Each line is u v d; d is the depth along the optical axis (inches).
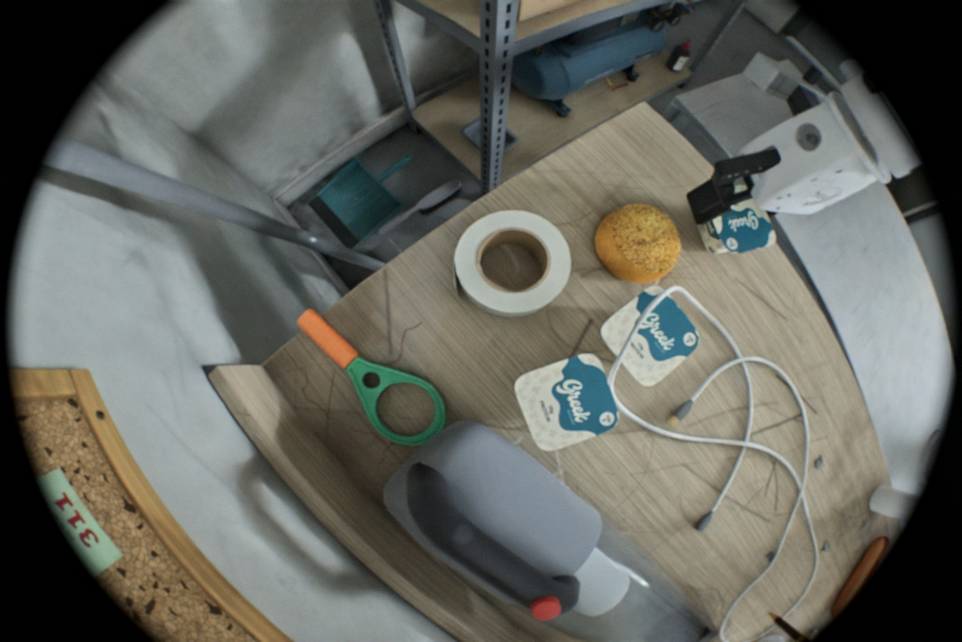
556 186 13.94
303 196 48.82
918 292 16.14
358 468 13.14
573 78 36.26
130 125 14.97
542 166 14.00
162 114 22.01
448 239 13.77
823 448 13.12
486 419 13.29
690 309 13.60
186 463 7.38
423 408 13.32
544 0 19.38
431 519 7.54
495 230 12.20
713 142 17.02
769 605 12.44
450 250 13.74
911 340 15.87
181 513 6.09
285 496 10.01
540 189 13.93
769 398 13.32
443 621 10.03
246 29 20.98
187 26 16.63
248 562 6.67
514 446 10.92
